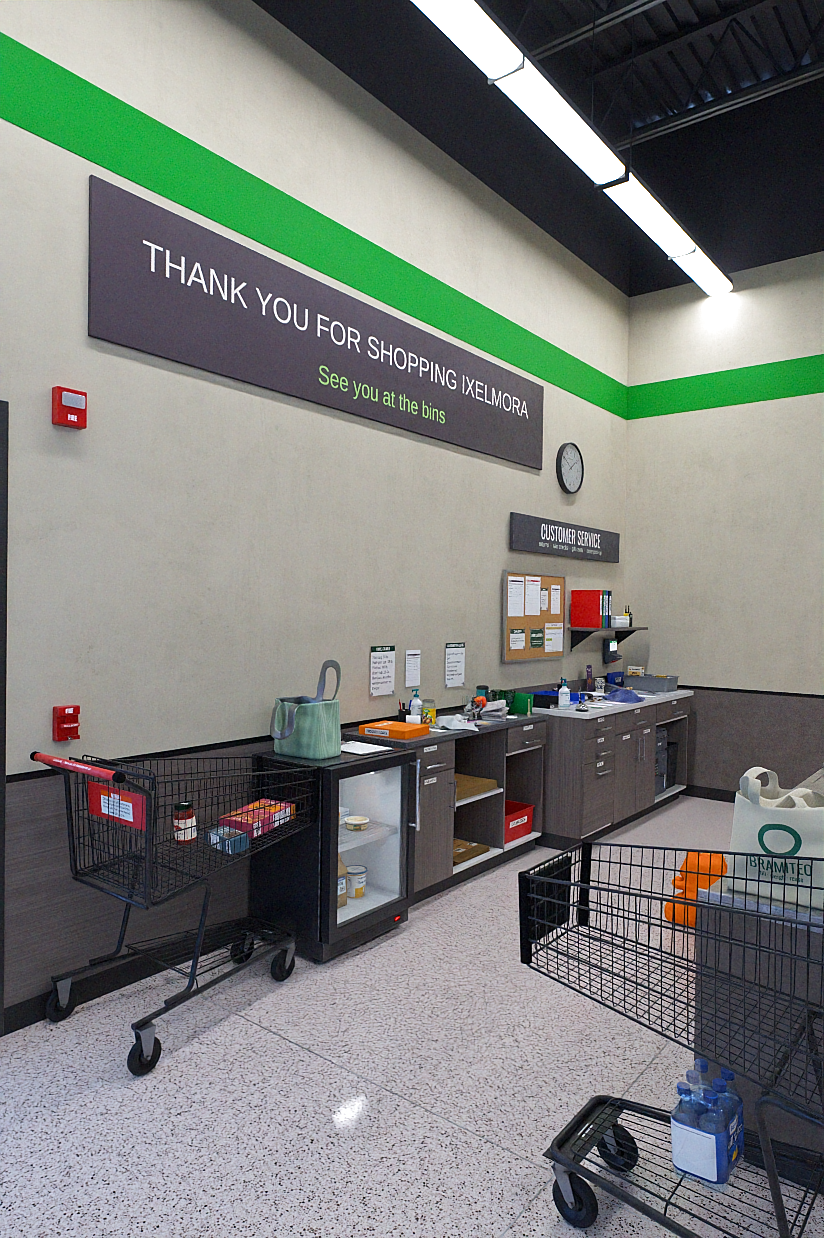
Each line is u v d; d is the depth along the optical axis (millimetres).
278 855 3638
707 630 6724
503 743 4832
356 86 4277
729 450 6612
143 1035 2641
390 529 4573
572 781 5166
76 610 3084
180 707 3469
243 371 3678
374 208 4411
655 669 7002
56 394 2966
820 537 6189
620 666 7157
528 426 5739
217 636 3619
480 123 5221
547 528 5932
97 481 3143
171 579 3421
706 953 2166
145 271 3266
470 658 5249
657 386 6986
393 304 4551
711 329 6702
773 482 6400
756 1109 1668
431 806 4219
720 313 6656
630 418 7139
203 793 3571
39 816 2982
